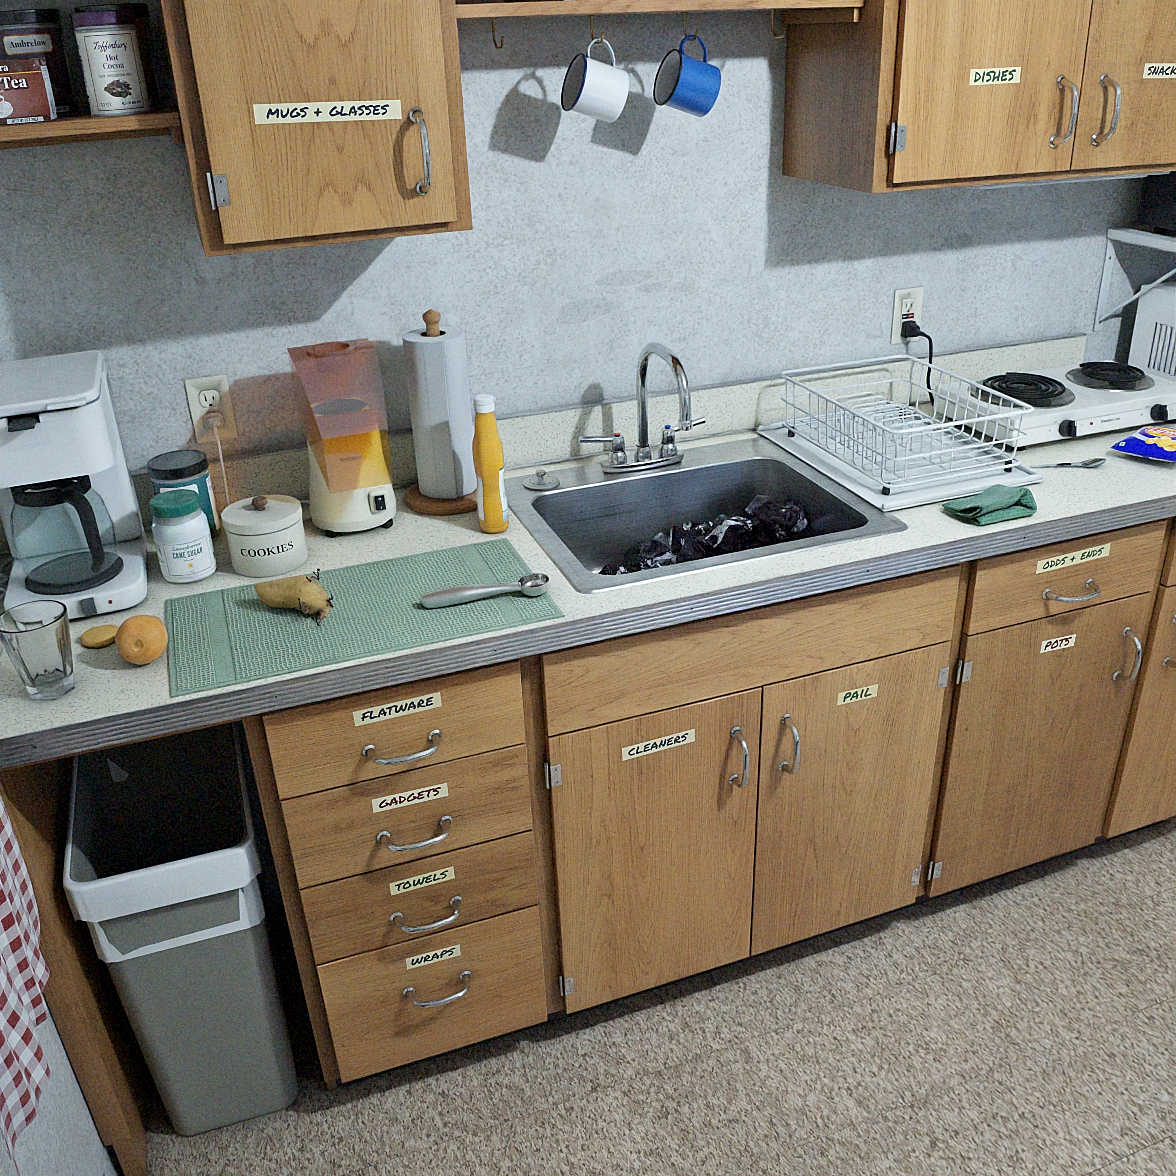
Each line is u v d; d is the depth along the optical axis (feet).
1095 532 6.056
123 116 4.698
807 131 6.374
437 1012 5.993
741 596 5.379
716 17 6.199
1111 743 7.073
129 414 6.015
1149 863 7.780
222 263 5.854
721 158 6.570
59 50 4.903
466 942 5.846
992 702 6.492
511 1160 5.911
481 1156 5.938
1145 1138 5.847
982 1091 6.174
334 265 6.062
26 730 4.438
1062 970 6.941
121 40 4.625
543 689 5.354
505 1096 6.280
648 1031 6.660
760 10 6.051
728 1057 6.466
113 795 6.329
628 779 5.752
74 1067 5.384
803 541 5.764
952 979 6.921
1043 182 6.388
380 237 5.122
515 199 6.252
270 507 5.679
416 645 4.933
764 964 7.104
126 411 6.003
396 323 6.319
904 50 5.553
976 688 6.391
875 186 5.894
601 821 5.811
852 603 5.775
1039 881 7.673
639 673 5.481
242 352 6.088
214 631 5.114
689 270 6.808
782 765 6.079
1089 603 6.426
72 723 4.474
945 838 6.881
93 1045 5.368
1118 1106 6.035
